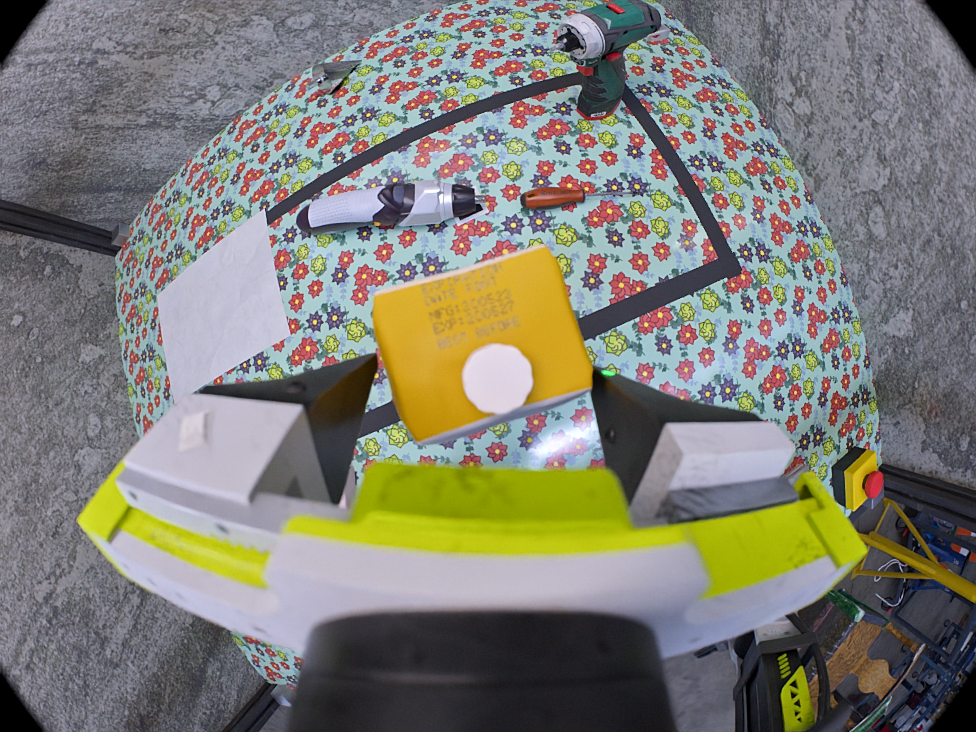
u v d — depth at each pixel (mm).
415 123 422
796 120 305
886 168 191
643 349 395
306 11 318
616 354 399
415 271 422
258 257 446
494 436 413
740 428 74
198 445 57
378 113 428
